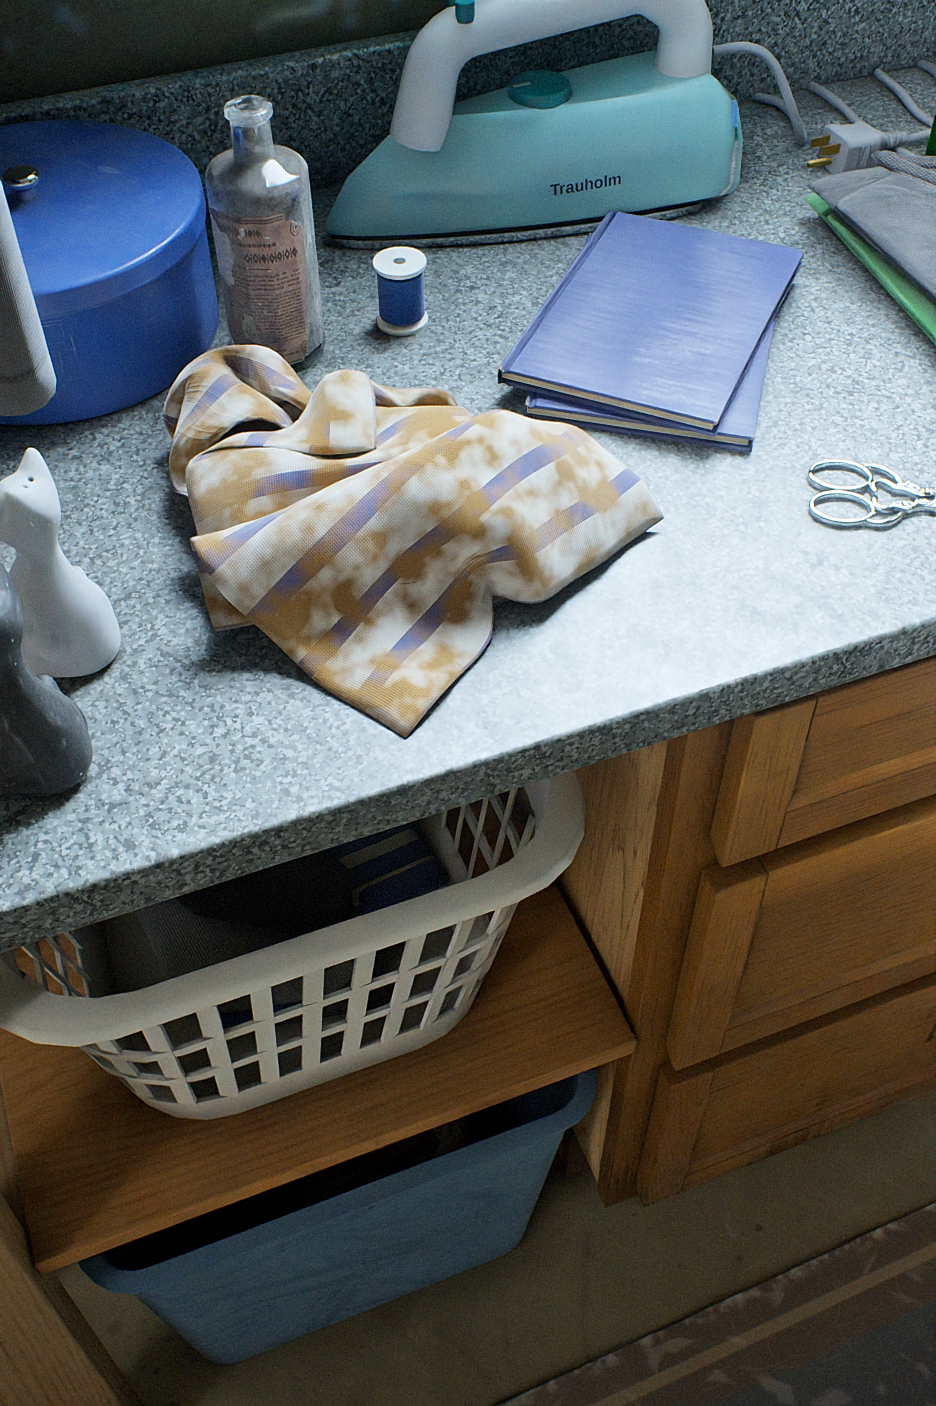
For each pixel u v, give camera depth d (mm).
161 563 716
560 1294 1298
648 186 914
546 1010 1004
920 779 833
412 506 651
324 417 697
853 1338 1263
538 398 787
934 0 1044
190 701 652
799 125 972
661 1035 1016
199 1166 930
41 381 467
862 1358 1251
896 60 1070
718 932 880
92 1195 918
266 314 790
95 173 808
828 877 882
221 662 668
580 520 689
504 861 1091
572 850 802
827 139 963
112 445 781
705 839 831
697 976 916
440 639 670
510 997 1011
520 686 655
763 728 726
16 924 585
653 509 722
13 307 443
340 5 922
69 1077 974
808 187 892
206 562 649
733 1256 1319
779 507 738
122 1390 1126
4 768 602
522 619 685
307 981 805
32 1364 979
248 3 900
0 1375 972
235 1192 920
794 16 1010
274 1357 1264
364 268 900
